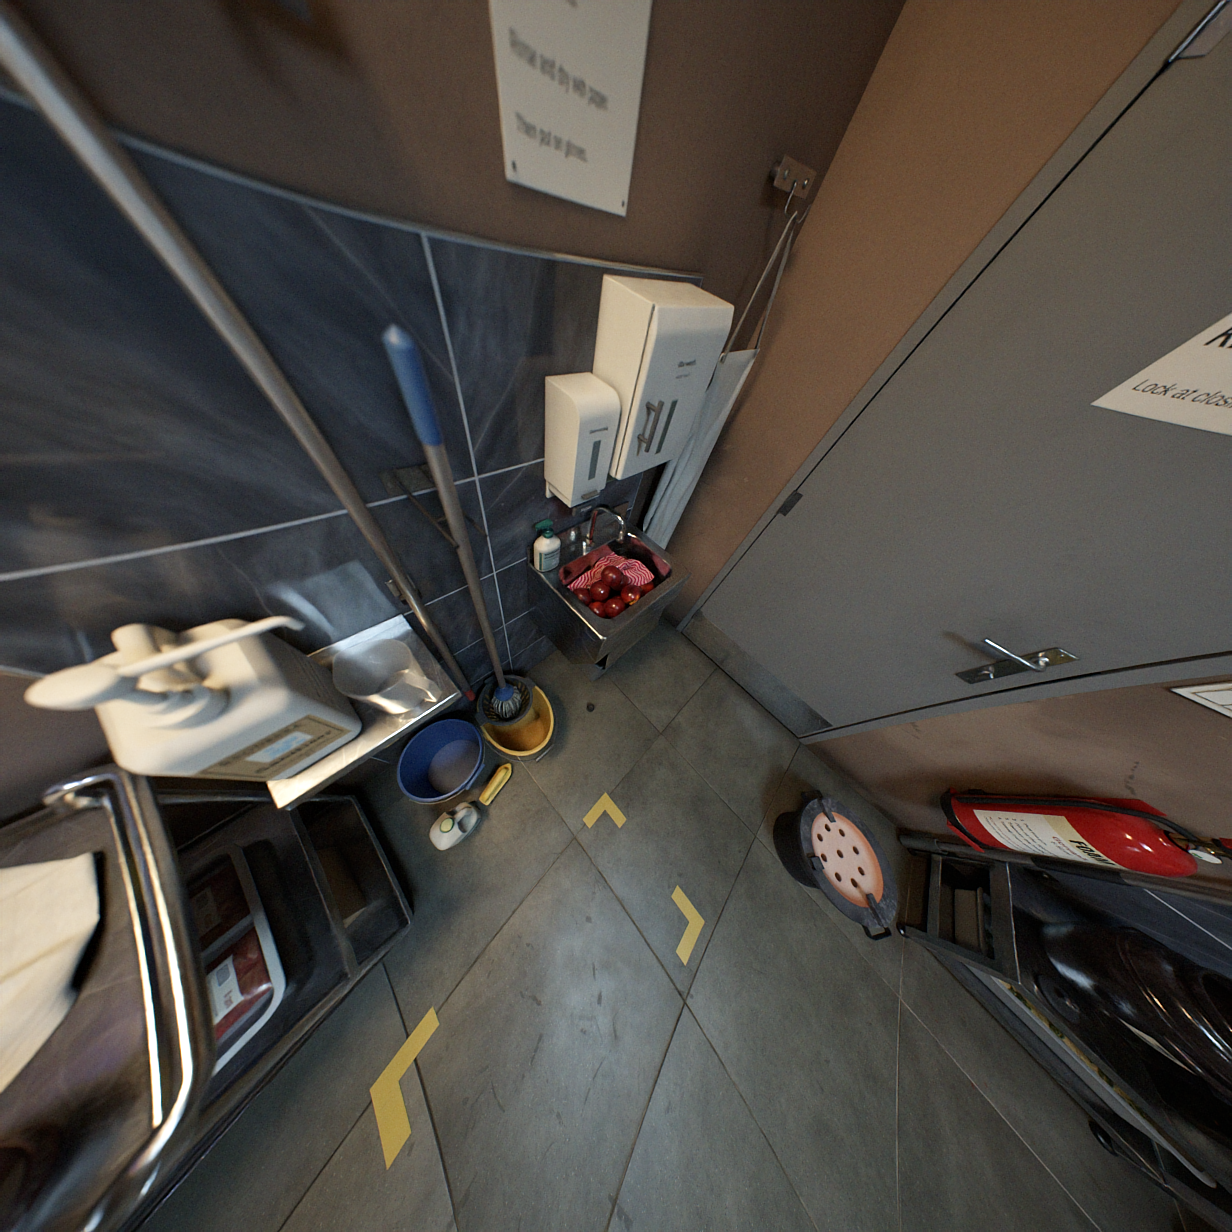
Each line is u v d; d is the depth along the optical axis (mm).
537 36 367
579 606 882
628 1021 1055
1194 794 911
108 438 338
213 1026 405
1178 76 582
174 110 281
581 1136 948
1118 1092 1161
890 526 986
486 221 410
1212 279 612
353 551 552
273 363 327
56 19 255
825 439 982
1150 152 603
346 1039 951
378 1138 898
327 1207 858
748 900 1285
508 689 1166
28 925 474
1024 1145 1159
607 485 959
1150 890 1073
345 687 642
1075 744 986
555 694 1589
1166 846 904
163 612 451
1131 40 590
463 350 465
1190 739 862
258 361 317
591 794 1369
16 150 261
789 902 1313
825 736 1585
